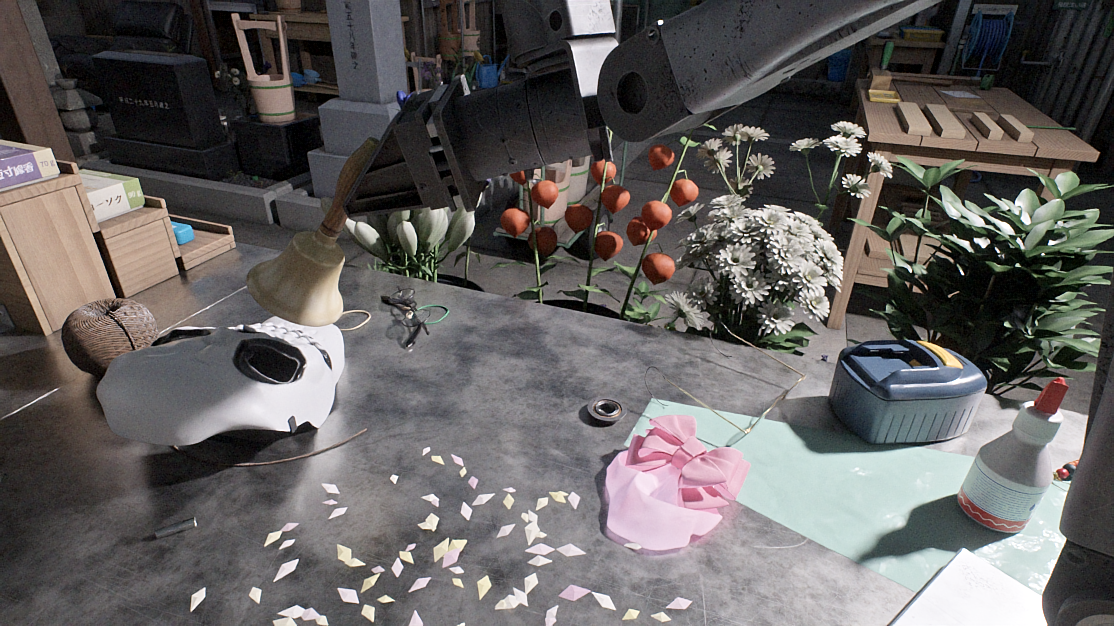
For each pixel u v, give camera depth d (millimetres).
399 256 996
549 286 2716
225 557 453
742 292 711
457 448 557
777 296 840
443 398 620
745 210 755
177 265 878
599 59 414
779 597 431
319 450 549
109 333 611
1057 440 579
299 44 5860
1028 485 456
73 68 5248
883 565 455
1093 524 266
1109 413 251
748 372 668
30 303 690
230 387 494
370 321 750
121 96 3465
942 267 723
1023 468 457
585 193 3113
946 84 2833
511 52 435
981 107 2427
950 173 795
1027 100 4525
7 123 1651
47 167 684
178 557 452
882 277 2283
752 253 701
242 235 3161
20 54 1606
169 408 479
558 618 414
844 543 472
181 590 429
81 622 408
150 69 3297
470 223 903
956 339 658
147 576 438
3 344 694
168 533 466
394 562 451
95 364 616
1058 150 1884
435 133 417
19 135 1655
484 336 724
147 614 413
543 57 427
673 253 3046
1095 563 273
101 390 507
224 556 453
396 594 428
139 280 802
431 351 694
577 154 448
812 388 644
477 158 444
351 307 780
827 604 427
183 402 481
